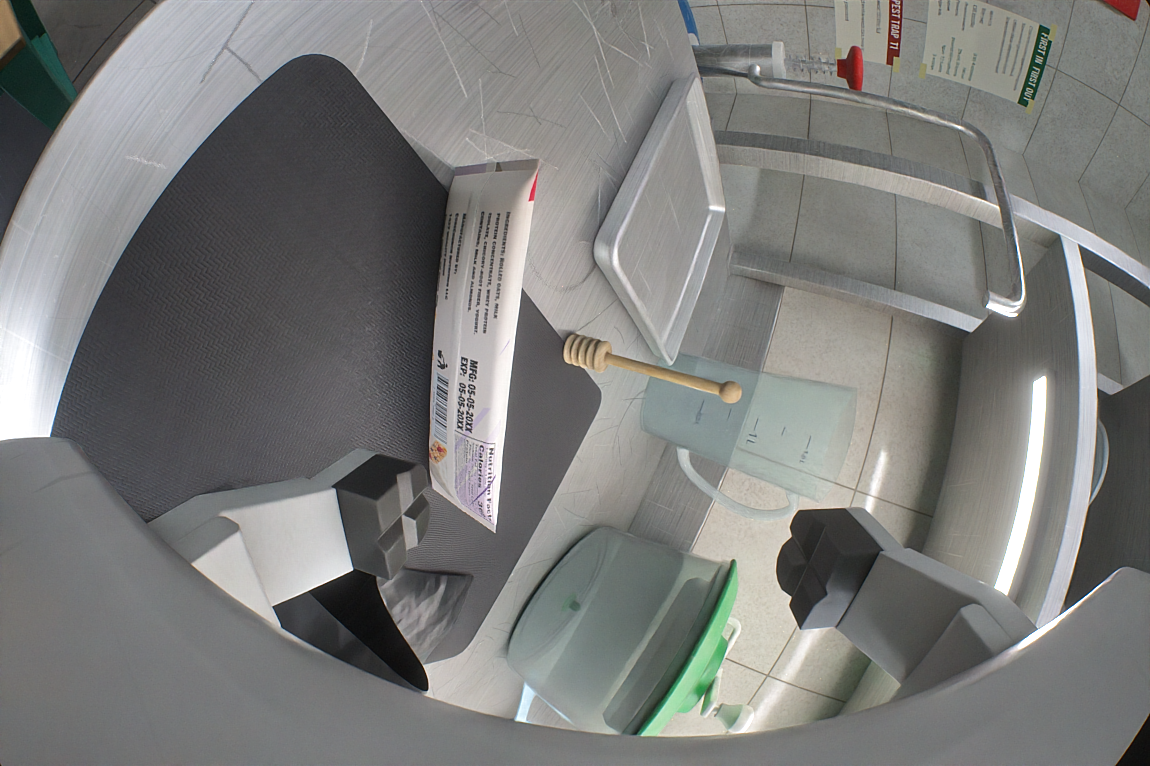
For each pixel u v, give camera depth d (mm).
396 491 57
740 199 656
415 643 184
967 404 314
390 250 125
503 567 254
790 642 369
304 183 91
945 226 431
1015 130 306
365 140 102
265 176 80
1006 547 150
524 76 146
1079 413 100
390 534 57
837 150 284
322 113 86
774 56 317
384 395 140
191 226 67
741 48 340
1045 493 122
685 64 274
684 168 318
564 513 317
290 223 92
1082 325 108
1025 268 319
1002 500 183
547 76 157
